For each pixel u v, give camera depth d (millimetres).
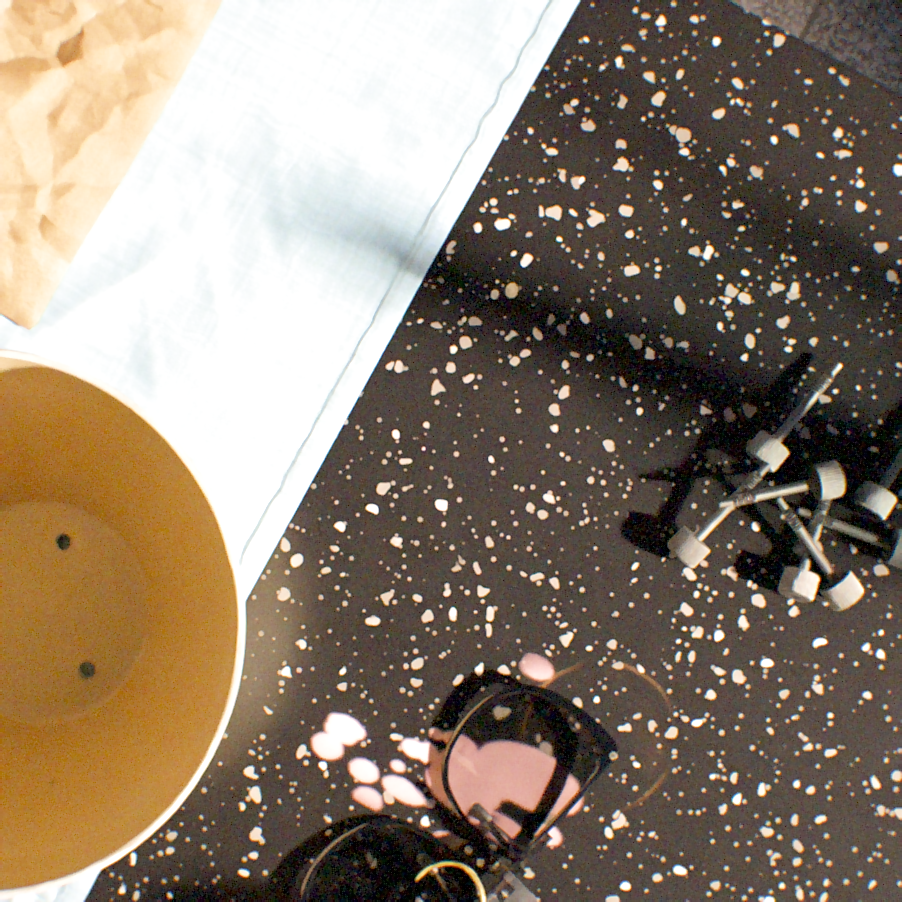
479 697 764
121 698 753
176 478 699
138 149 771
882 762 764
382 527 767
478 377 770
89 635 759
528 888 761
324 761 763
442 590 766
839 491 753
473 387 770
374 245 771
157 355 769
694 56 776
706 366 770
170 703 728
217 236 771
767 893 761
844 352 771
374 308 770
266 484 767
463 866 741
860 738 764
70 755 740
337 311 770
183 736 704
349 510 767
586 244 772
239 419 768
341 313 770
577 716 753
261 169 772
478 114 773
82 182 767
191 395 768
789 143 774
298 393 768
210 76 774
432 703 764
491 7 774
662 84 775
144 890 761
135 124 771
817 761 764
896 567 767
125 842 648
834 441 769
